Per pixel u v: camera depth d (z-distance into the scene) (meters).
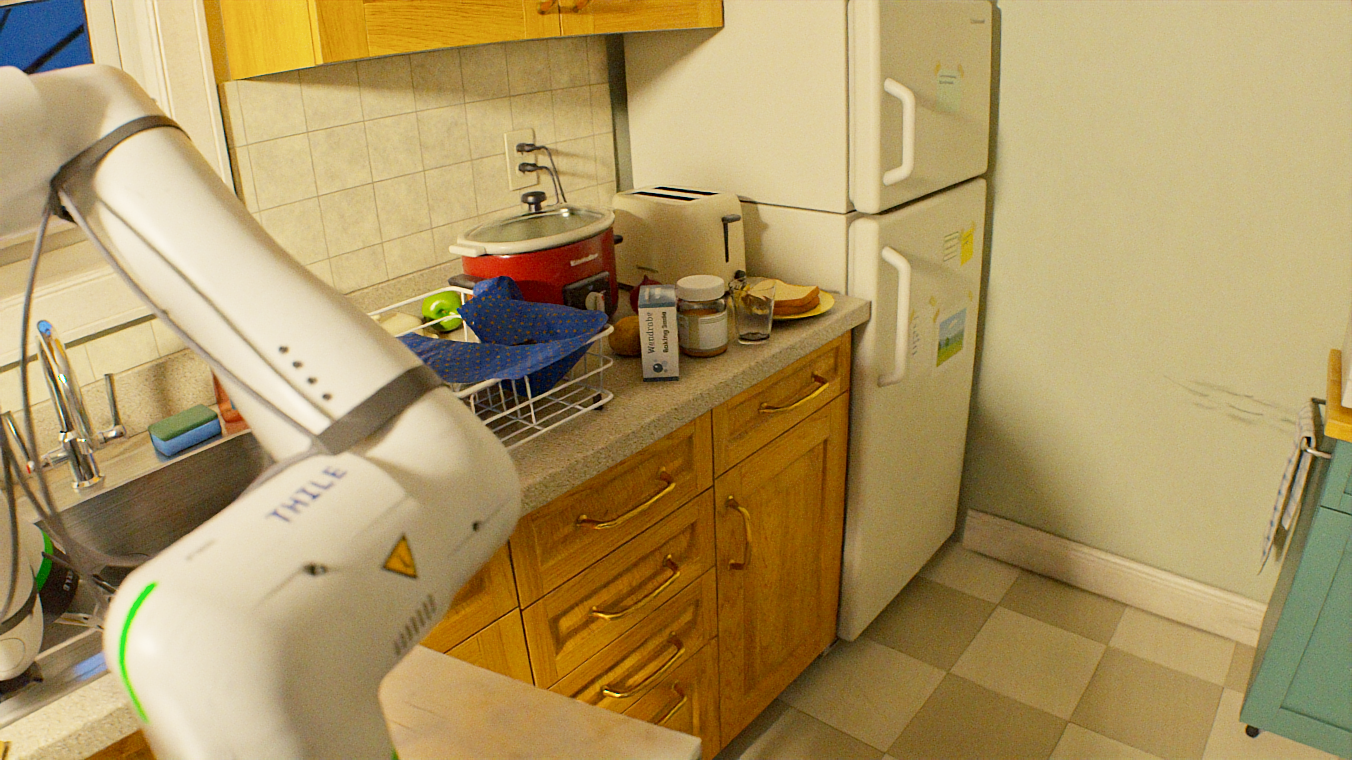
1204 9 1.437
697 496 1.305
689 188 1.605
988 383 2.108
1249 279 1.569
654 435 1.132
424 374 0.559
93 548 1.009
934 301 1.737
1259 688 1.422
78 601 0.840
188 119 1.124
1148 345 1.780
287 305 0.534
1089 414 1.940
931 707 1.771
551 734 0.606
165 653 0.352
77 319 1.068
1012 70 1.775
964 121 1.666
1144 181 1.661
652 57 1.659
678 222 1.480
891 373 1.590
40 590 0.773
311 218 1.327
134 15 1.075
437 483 0.508
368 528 0.450
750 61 1.509
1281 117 1.410
